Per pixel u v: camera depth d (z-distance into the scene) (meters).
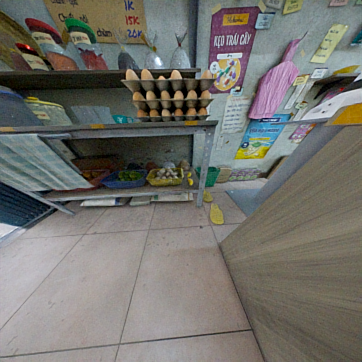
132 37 0.484
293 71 0.580
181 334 0.312
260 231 0.246
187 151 0.964
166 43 0.505
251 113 0.728
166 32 0.482
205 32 0.489
